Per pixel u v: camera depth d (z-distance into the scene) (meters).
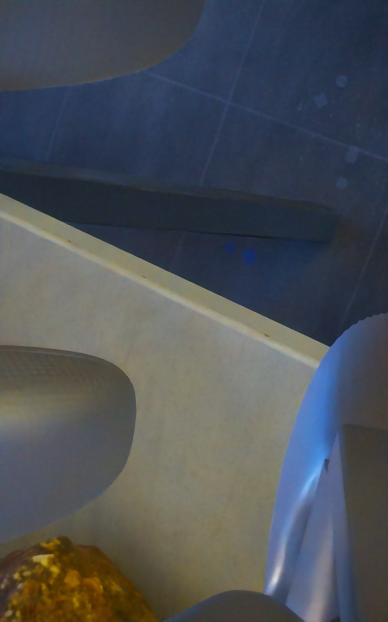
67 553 0.329
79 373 0.130
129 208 0.814
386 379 0.079
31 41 0.098
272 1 1.201
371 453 0.066
